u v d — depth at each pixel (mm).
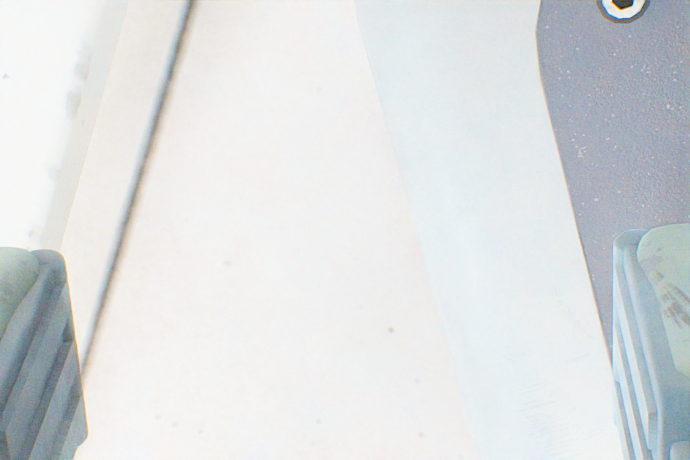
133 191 614
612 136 328
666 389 150
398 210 613
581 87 326
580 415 348
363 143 605
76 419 179
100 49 383
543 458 355
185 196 615
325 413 640
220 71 599
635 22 321
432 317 625
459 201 339
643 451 157
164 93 602
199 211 617
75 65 371
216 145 608
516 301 343
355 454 645
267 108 603
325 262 620
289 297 625
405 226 614
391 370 633
